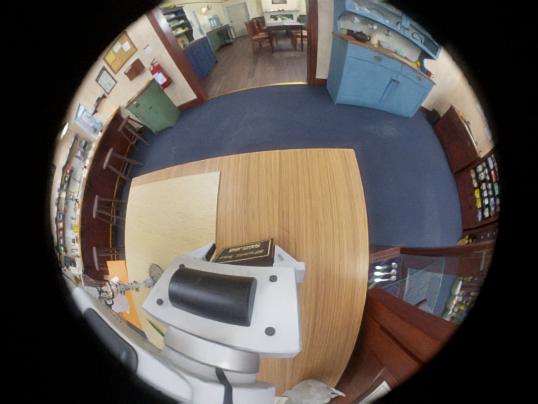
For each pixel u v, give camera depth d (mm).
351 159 198
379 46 518
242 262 133
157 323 150
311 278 163
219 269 100
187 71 1026
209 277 75
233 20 2206
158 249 194
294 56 1808
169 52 627
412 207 944
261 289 84
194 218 200
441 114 884
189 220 200
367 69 748
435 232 814
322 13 390
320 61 1063
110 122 920
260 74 1664
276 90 1487
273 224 188
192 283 67
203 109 1574
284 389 85
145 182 243
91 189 764
